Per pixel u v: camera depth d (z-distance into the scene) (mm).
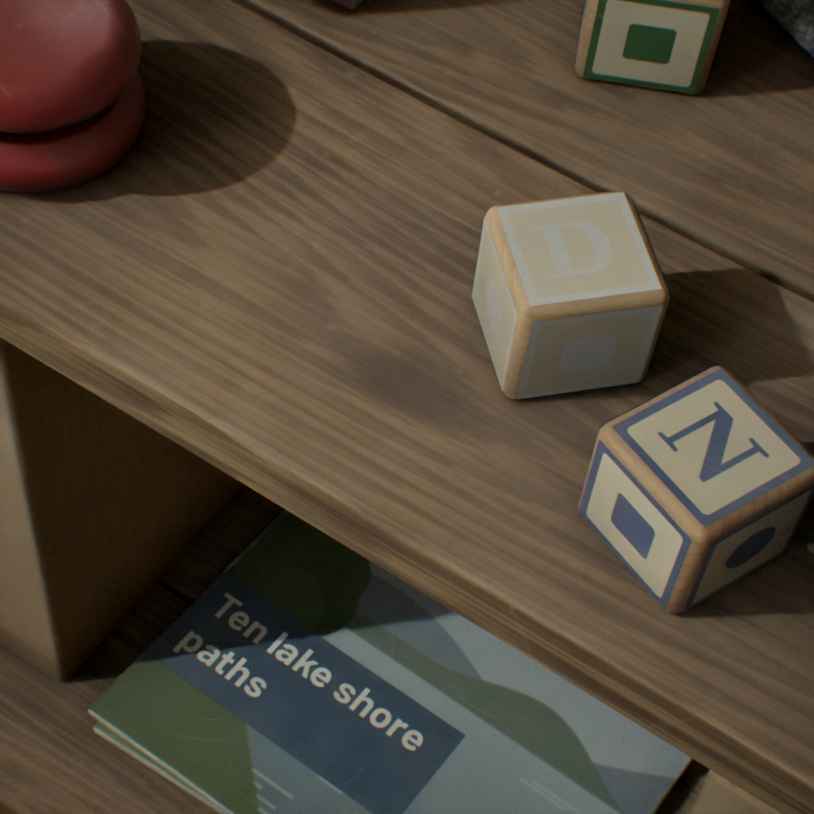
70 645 748
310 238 437
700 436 368
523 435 407
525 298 387
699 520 356
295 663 769
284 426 404
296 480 398
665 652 377
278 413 406
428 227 442
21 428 610
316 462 399
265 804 731
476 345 421
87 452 666
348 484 396
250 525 819
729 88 478
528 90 472
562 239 397
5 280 423
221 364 413
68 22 424
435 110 466
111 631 780
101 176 444
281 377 412
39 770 744
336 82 469
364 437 404
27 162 428
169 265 429
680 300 434
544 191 452
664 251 443
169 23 478
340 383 412
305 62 473
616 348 401
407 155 456
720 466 364
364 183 449
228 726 749
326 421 405
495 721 759
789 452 367
